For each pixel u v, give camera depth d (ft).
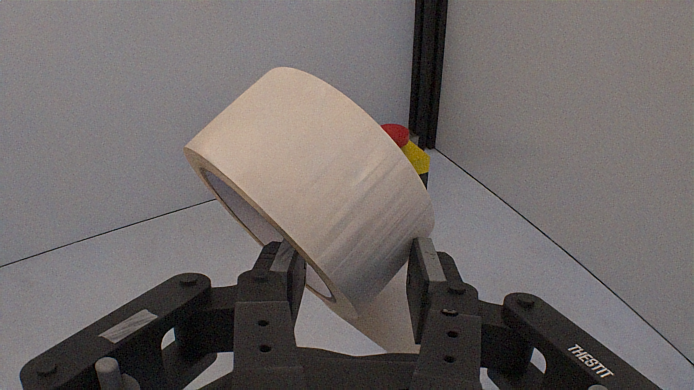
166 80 1.469
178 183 1.700
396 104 2.014
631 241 1.265
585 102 1.299
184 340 0.373
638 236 1.235
